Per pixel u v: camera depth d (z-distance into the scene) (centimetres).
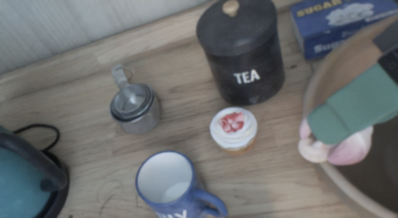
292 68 60.6
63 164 70.5
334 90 45.1
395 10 52.4
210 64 57.5
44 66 82.5
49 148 75.3
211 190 55.2
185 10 70.1
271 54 53.1
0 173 57.0
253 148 55.9
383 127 46.9
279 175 51.8
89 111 77.1
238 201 52.4
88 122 75.4
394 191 42.9
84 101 79.6
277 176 51.9
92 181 66.3
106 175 65.7
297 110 56.1
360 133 27.1
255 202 51.3
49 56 82.6
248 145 54.4
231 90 58.7
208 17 54.9
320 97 44.2
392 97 22.0
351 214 45.2
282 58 62.6
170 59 74.8
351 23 54.4
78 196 65.9
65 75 84.3
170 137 64.0
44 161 54.8
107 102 76.1
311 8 59.4
